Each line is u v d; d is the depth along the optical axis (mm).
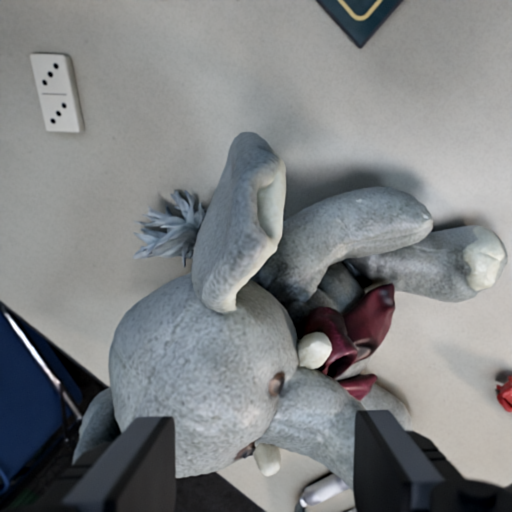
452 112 312
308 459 440
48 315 391
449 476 78
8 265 374
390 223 278
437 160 325
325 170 331
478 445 423
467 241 307
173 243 324
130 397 196
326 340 224
